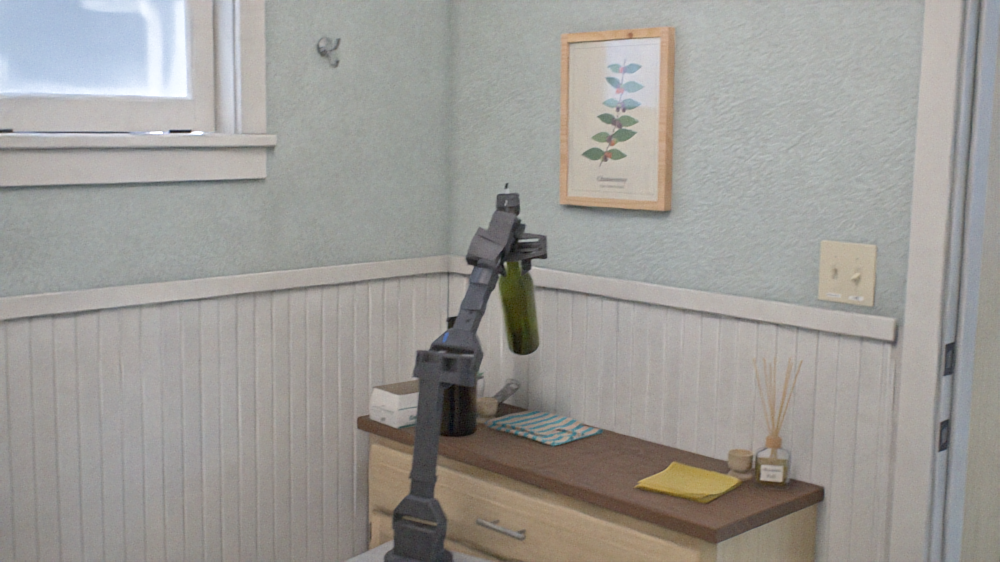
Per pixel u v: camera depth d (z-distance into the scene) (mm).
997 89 2395
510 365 2930
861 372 2259
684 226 2520
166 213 2489
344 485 2901
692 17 2460
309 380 2794
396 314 2958
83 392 2405
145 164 2429
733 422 2478
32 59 2347
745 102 2388
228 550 2689
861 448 2273
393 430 2686
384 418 2714
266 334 2696
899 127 2162
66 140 2292
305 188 2725
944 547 2212
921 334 2148
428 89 2949
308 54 2691
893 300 2199
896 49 2154
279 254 2696
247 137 2570
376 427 2729
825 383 2316
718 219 2458
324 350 2815
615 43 2584
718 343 2488
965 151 2105
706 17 2436
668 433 2600
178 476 2578
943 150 2090
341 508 2903
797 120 2308
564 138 2704
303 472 2810
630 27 2577
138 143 2396
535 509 2397
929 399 2148
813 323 2308
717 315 2482
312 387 2802
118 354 2449
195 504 2616
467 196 2987
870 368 2245
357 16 2775
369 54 2811
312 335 2785
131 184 2427
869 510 2272
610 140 2618
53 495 2386
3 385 2291
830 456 2322
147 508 2535
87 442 2423
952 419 2179
